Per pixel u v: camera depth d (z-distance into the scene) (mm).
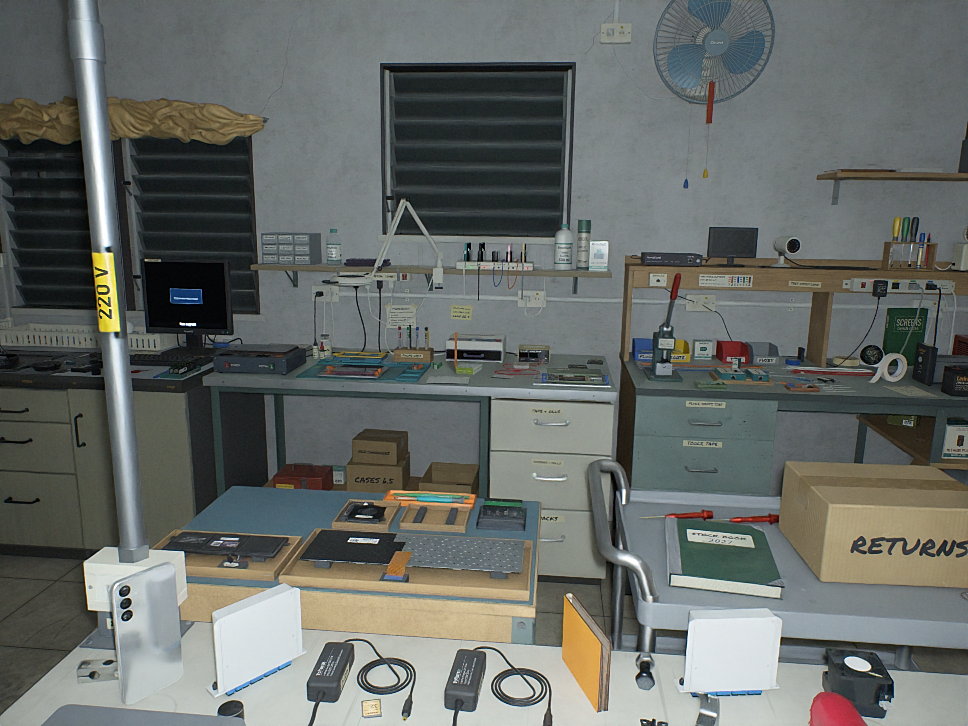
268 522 1283
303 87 2986
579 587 2653
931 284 2634
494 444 2533
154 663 894
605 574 2615
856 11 2731
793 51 2779
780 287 2748
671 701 899
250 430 3122
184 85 3032
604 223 2978
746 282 2757
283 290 3169
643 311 3035
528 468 2539
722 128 2860
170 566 894
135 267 3242
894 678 950
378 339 2982
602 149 2920
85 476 2658
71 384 2563
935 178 2666
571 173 2948
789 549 1229
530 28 2855
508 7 2847
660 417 2444
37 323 3315
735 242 2808
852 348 2982
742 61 2589
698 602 1055
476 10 2861
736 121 2850
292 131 3027
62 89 3086
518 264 2864
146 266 2921
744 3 2763
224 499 1383
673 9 2563
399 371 2703
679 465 2471
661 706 889
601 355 3090
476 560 1113
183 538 1172
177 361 2749
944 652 2284
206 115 2914
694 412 2429
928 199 2839
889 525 1093
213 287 2912
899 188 2841
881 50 2749
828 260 2877
